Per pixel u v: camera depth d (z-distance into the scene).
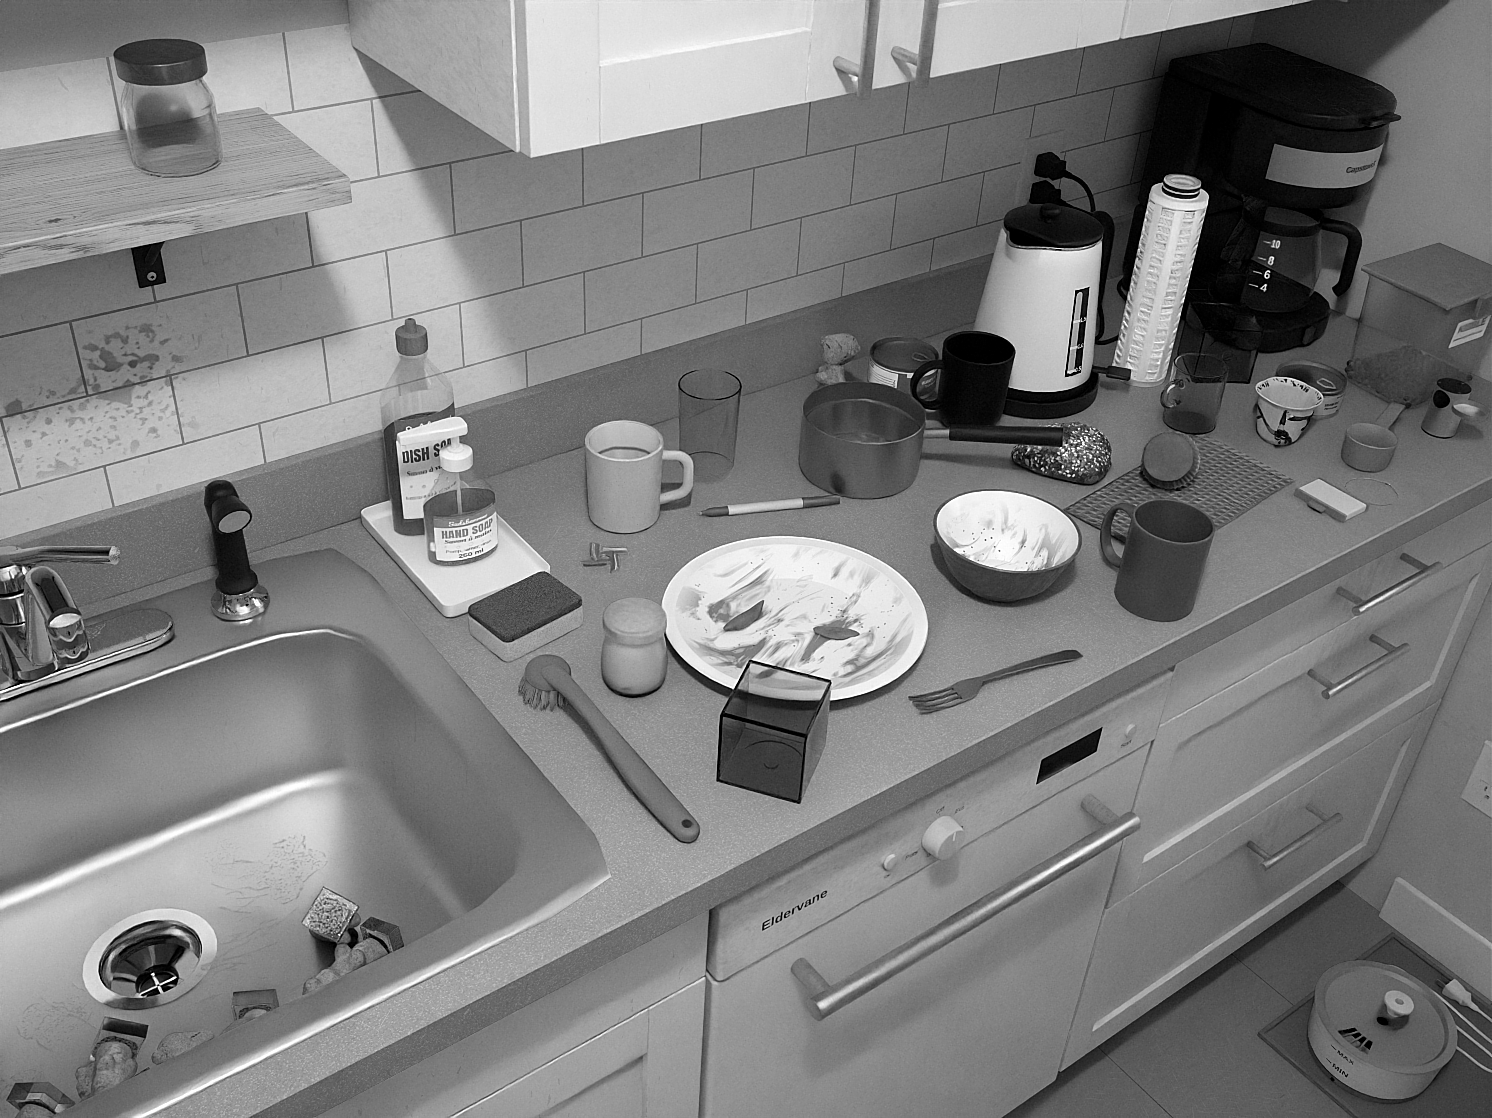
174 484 1.452
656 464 1.551
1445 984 2.301
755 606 1.473
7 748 1.305
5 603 1.282
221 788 1.461
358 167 1.401
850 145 1.759
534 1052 1.237
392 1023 1.073
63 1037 1.264
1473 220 1.933
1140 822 1.589
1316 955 2.339
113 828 1.408
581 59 1.117
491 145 1.474
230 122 1.280
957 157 1.877
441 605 1.447
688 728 1.343
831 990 1.385
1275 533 1.649
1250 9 1.564
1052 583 1.502
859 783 1.296
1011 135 1.917
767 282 1.790
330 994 1.086
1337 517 1.675
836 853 1.354
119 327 1.341
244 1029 1.058
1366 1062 2.072
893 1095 1.708
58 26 1.188
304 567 1.505
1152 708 1.596
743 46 1.200
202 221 1.141
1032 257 1.738
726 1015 1.388
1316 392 1.793
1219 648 1.640
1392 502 1.713
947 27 1.321
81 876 1.396
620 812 1.254
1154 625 1.501
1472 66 1.872
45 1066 1.240
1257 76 1.910
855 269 1.869
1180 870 1.903
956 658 1.443
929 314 1.972
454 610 1.447
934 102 1.806
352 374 1.510
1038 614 1.507
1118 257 2.158
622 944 1.172
